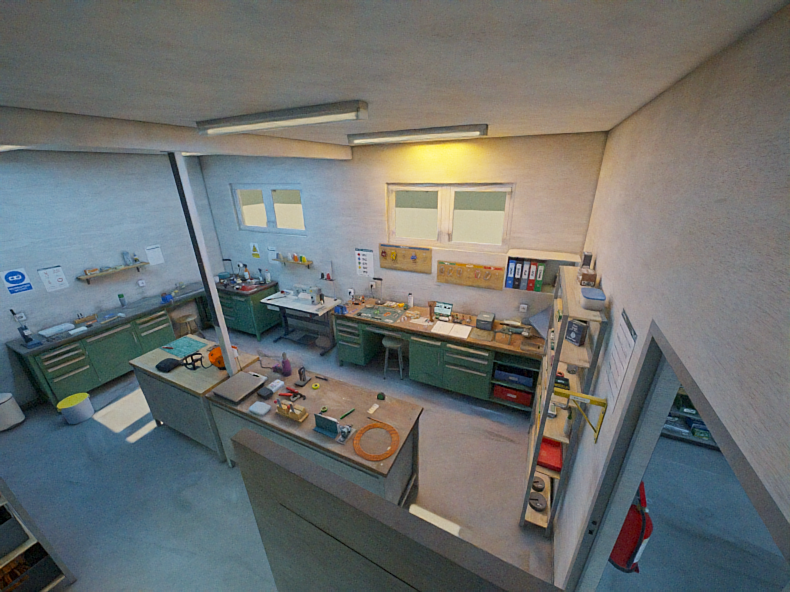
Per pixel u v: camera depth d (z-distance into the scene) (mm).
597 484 1451
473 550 487
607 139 2764
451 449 3121
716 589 2031
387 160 3766
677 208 1055
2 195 3341
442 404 3729
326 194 4320
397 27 740
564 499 2136
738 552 2225
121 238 4370
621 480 1397
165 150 2096
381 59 949
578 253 3223
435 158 3513
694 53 928
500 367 3691
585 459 1748
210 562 2230
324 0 618
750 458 562
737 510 2502
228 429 2683
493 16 694
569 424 2013
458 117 1993
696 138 991
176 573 2169
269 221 5030
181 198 2285
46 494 2723
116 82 1117
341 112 1525
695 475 2801
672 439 3182
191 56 893
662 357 1103
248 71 1034
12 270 3484
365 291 4622
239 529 2440
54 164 3664
